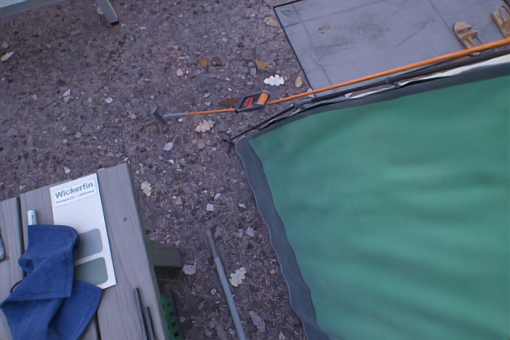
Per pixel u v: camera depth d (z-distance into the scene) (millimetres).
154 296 588
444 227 530
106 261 606
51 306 557
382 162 601
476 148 465
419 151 537
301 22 1391
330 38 1361
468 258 501
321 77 1291
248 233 1076
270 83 1282
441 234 532
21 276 600
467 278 506
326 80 1286
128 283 596
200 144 1191
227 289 997
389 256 613
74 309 572
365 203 644
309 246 838
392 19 1396
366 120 607
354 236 690
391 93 541
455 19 1395
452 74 480
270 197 987
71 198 648
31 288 556
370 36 1364
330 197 732
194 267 1038
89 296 581
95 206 643
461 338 537
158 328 569
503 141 435
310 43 1352
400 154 567
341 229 721
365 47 1344
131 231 629
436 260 541
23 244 629
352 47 1344
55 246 612
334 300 793
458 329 539
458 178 494
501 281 471
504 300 474
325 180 742
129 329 569
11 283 595
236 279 1026
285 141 852
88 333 566
